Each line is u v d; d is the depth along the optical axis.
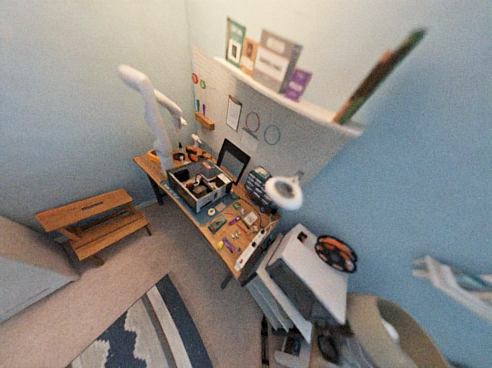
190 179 1.346
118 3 0.965
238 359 1.316
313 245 1.048
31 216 1.285
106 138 1.223
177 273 1.528
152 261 1.552
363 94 0.576
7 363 1.176
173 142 1.604
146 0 1.023
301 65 0.807
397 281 1.002
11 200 1.169
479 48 0.566
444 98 0.620
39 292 1.237
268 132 1.056
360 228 0.975
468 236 0.745
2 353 1.194
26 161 1.085
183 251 1.659
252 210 1.314
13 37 0.854
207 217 1.141
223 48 1.066
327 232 1.141
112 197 1.411
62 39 0.915
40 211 1.294
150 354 1.236
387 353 0.788
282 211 1.361
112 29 0.986
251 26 0.902
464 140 0.636
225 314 1.433
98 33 0.965
